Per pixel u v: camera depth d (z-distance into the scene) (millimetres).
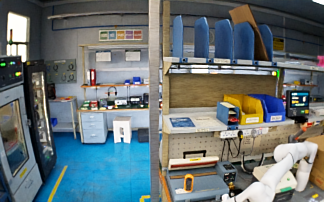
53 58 4017
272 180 655
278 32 4594
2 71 1510
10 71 1667
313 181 1132
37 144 2244
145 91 4472
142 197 2369
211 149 1421
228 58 1047
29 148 2054
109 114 4473
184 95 1366
